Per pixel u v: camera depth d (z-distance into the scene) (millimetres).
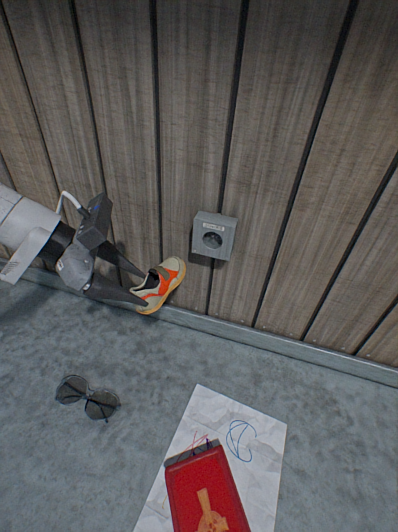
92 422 533
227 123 416
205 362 655
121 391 584
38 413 539
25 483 457
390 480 501
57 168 556
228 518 421
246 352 685
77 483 461
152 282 522
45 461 481
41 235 314
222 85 385
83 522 426
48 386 581
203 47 366
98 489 457
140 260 650
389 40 314
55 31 406
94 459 488
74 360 632
